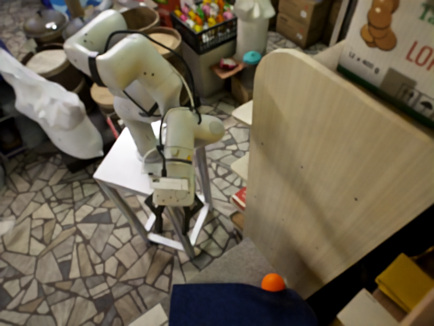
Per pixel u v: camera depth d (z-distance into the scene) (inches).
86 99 89.45
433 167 16.01
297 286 48.74
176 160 27.41
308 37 110.27
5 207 79.80
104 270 68.66
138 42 24.73
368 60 18.10
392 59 16.76
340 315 18.75
